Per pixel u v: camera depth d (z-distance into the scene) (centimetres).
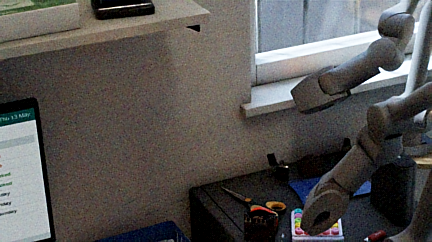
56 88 198.1
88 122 204.5
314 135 233.1
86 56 198.2
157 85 208.4
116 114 206.7
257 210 199.2
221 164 224.3
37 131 184.8
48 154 203.4
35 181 188.8
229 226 205.3
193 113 215.3
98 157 209.0
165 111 211.9
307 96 214.1
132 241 216.3
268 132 226.6
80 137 205.1
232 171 226.5
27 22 164.3
